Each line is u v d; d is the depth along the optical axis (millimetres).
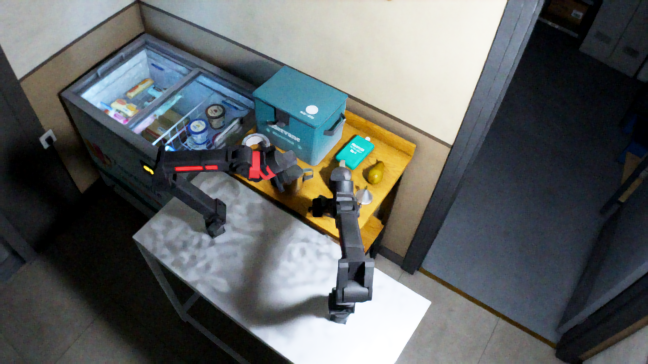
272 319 1412
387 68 1635
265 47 1944
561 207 2811
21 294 2278
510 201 2824
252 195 1696
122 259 2465
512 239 2653
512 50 1275
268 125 1757
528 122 3277
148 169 1954
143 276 2412
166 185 1299
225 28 2009
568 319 2191
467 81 1466
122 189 2487
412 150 1797
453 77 1489
